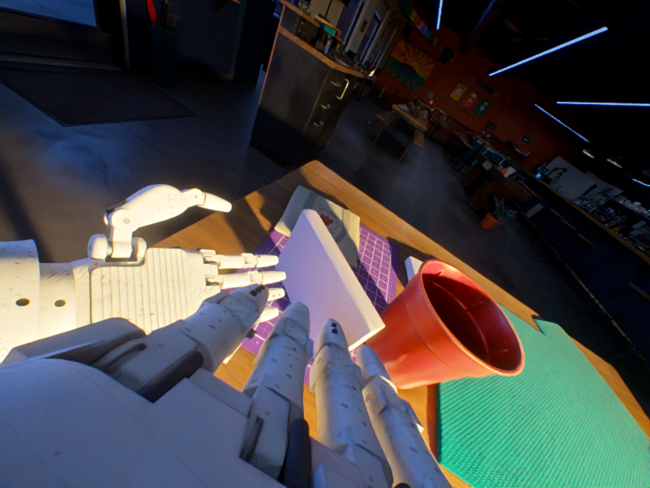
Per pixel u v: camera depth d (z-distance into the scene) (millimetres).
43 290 111
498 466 346
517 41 5081
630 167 7237
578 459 430
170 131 1895
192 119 2178
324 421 52
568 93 6761
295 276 358
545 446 414
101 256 143
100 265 141
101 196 1231
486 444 361
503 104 9518
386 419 65
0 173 1072
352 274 286
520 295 2999
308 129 2123
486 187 4722
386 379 86
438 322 254
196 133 2051
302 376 55
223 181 1780
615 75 4941
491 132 9906
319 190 675
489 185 4679
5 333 91
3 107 1317
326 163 2957
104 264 143
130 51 2125
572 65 5692
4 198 1011
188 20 2388
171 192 170
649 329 3178
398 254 638
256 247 421
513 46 6822
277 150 2279
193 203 187
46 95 1524
